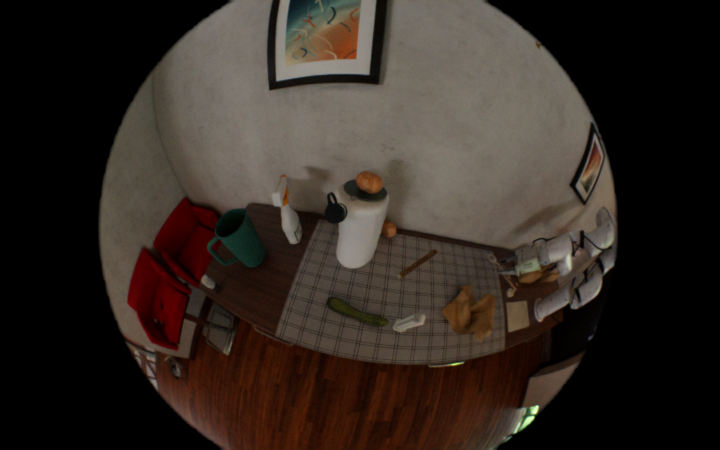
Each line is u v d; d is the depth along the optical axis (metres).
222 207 0.768
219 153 0.466
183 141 0.398
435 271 0.507
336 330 0.380
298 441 0.345
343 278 0.480
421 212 0.542
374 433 0.490
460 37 0.111
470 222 0.522
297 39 0.168
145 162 0.271
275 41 0.162
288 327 0.369
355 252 0.457
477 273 0.500
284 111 0.343
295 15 0.102
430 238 0.596
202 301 0.956
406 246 0.566
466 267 0.517
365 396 0.755
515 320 0.356
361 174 0.330
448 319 0.385
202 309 0.930
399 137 0.365
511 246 0.560
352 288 0.461
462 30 0.090
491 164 0.338
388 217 0.593
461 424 0.389
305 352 0.962
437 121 0.306
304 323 0.383
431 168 0.410
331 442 0.395
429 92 0.256
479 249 0.571
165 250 0.546
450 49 0.151
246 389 0.617
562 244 0.193
